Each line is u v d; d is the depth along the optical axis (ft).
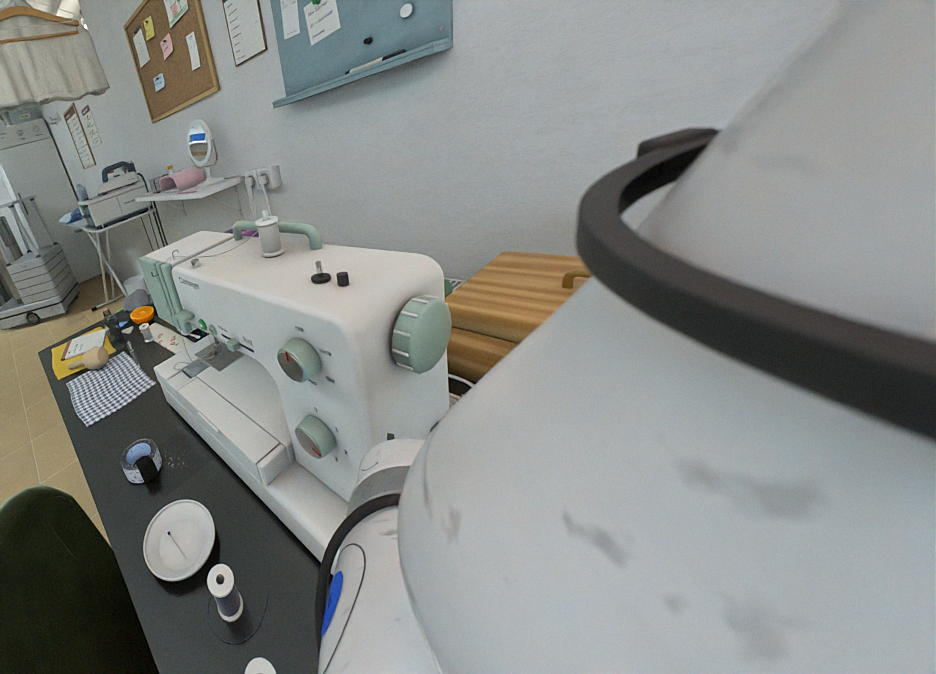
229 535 1.402
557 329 0.173
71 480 4.973
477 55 2.367
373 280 0.994
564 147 2.212
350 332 0.872
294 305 1.005
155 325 3.278
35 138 12.164
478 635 0.172
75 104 9.247
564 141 2.202
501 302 1.589
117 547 1.486
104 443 2.068
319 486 1.290
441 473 0.215
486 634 0.168
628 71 1.909
